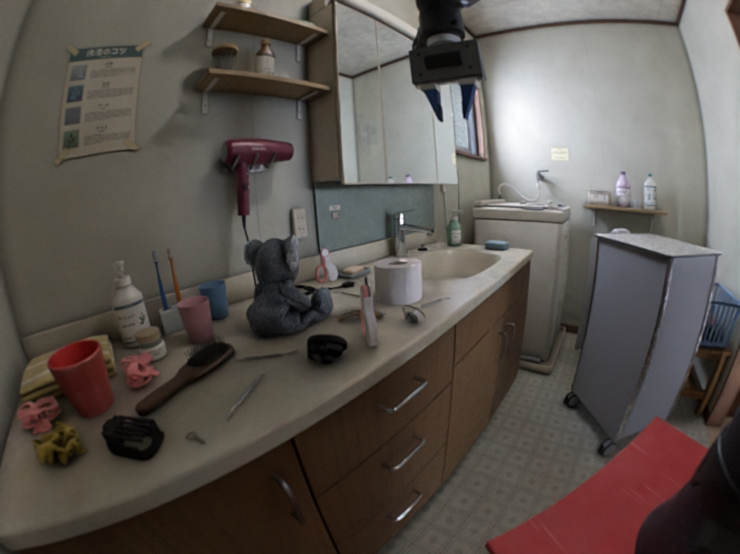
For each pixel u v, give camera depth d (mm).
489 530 672
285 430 325
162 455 237
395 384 516
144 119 513
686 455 182
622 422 777
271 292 564
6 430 139
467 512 767
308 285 909
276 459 329
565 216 1436
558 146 1722
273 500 325
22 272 319
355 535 490
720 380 673
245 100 714
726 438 83
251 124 747
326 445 398
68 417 240
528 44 1593
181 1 462
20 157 272
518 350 1303
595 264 1055
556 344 1783
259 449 296
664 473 179
